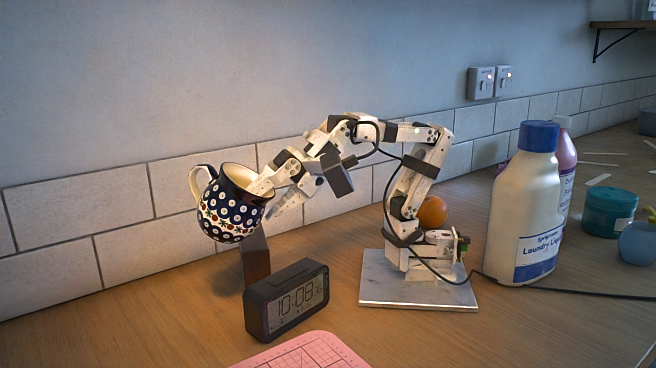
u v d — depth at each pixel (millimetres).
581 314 612
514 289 679
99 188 653
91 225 658
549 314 615
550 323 595
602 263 749
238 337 582
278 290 561
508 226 654
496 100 1276
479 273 694
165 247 742
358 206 1011
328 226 925
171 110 700
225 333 590
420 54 1027
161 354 551
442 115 1120
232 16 723
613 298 647
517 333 577
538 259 678
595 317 604
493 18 1170
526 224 644
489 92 1191
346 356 539
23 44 556
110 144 655
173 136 713
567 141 758
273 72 798
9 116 566
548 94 1449
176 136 716
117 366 530
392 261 682
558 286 684
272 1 761
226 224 526
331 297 670
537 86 1408
